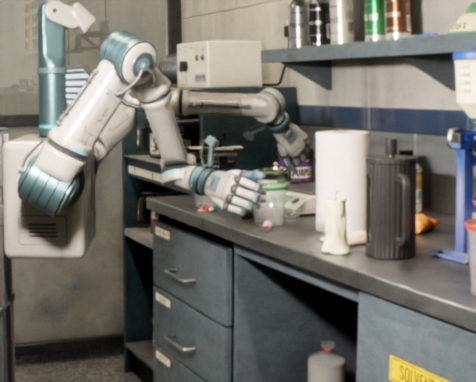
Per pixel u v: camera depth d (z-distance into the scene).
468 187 1.561
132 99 2.186
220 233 2.072
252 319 2.066
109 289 3.745
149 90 1.659
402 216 1.528
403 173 1.573
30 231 1.699
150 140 3.486
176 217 2.351
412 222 1.582
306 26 2.565
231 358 2.070
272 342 2.080
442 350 1.272
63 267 3.691
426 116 2.188
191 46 2.929
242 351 2.056
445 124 2.111
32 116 3.652
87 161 1.763
